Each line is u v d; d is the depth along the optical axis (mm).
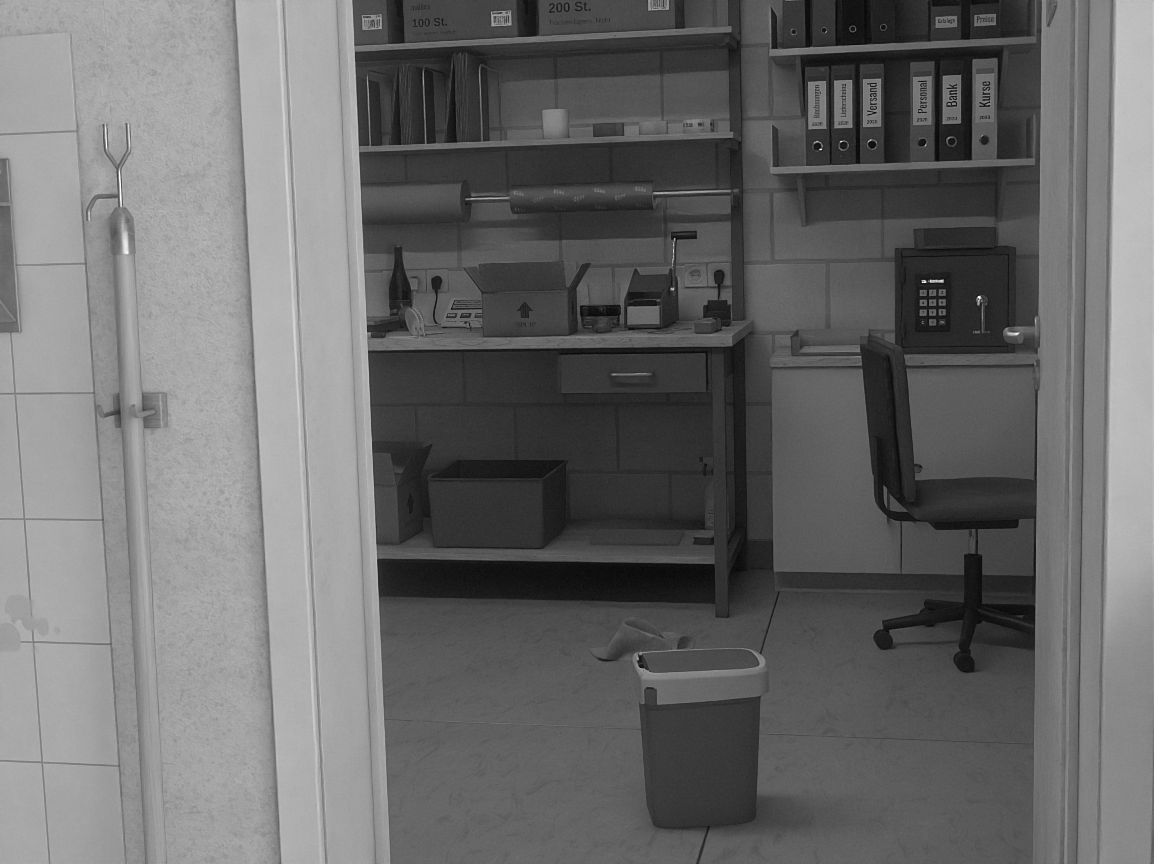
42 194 1804
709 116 5492
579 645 4696
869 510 5152
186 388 1808
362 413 1943
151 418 1800
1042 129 2548
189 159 1771
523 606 5198
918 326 5099
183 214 1781
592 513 5765
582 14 5225
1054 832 2035
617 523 5633
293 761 1827
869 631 4763
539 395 5747
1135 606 1614
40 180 1802
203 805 1874
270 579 1803
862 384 5103
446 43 5316
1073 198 1759
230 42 1743
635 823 3290
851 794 3421
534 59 5590
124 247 1757
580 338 4918
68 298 1814
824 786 3474
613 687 4261
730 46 5269
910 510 4369
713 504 5433
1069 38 1803
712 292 5571
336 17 1881
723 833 3223
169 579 1844
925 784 3469
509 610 5149
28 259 1818
